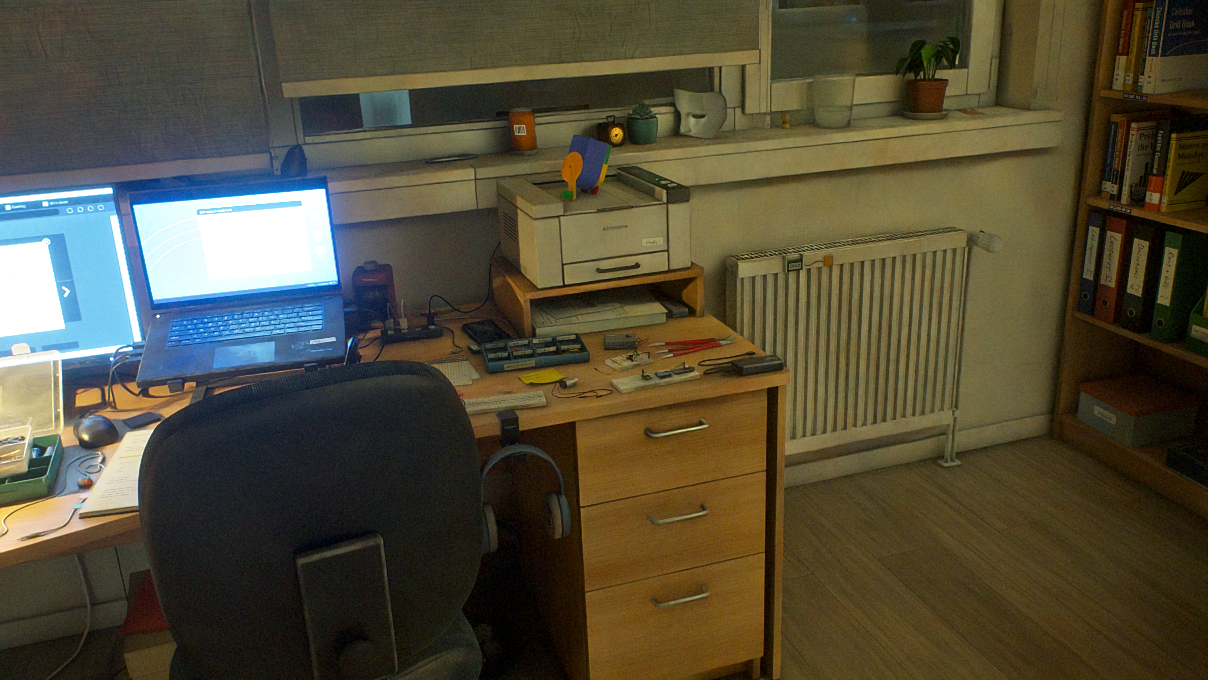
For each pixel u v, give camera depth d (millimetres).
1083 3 2828
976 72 2939
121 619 2491
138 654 1977
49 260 1819
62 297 1839
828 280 2736
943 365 2953
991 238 2769
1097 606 2396
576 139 2220
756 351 2043
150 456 1145
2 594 2394
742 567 2067
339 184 2289
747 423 1959
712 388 1885
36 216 1798
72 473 1647
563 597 2156
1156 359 3164
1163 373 3146
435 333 2204
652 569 1997
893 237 2789
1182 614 2352
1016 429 3233
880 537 2730
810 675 2205
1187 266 2726
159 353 1799
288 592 1217
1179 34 2690
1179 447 2824
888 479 3038
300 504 1180
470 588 1373
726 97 2739
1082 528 2728
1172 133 2701
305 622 1205
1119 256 2896
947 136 2765
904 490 2970
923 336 2886
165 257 1888
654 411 1885
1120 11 2806
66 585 2436
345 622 1223
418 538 1279
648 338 2146
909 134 2719
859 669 2217
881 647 2286
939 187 2868
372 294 2248
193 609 1188
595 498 1903
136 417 1842
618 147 2576
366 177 2318
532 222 2078
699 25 2456
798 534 2763
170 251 1886
